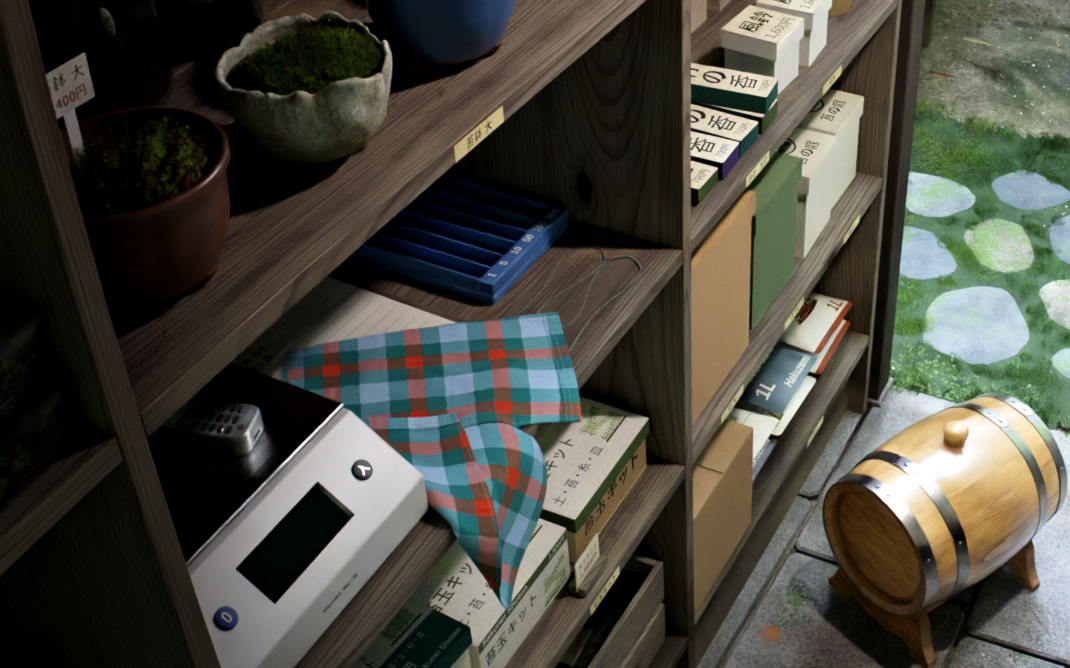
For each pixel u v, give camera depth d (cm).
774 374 248.3
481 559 134.7
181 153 93.5
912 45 244.1
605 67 162.3
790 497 260.8
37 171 75.5
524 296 162.9
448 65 128.1
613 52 160.8
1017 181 358.9
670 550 202.5
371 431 130.8
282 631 115.0
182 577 95.8
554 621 168.5
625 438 183.2
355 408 144.6
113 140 94.9
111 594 98.8
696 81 194.7
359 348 152.4
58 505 82.6
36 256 79.8
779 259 220.9
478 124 120.5
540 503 147.0
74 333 82.4
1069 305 317.9
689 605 208.3
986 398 242.8
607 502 180.9
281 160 111.3
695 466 212.5
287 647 115.7
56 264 79.4
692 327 189.3
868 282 266.9
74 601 102.2
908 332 307.0
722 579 221.4
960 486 223.9
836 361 266.5
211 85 123.1
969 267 327.7
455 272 160.8
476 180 178.8
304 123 106.7
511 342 155.4
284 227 106.2
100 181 92.1
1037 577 249.0
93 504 92.6
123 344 93.8
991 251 333.2
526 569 163.9
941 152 366.7
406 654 142.2
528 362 152.7
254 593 115.4
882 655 235.8
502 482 139.5
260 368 148.9
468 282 160.8
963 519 222.3
